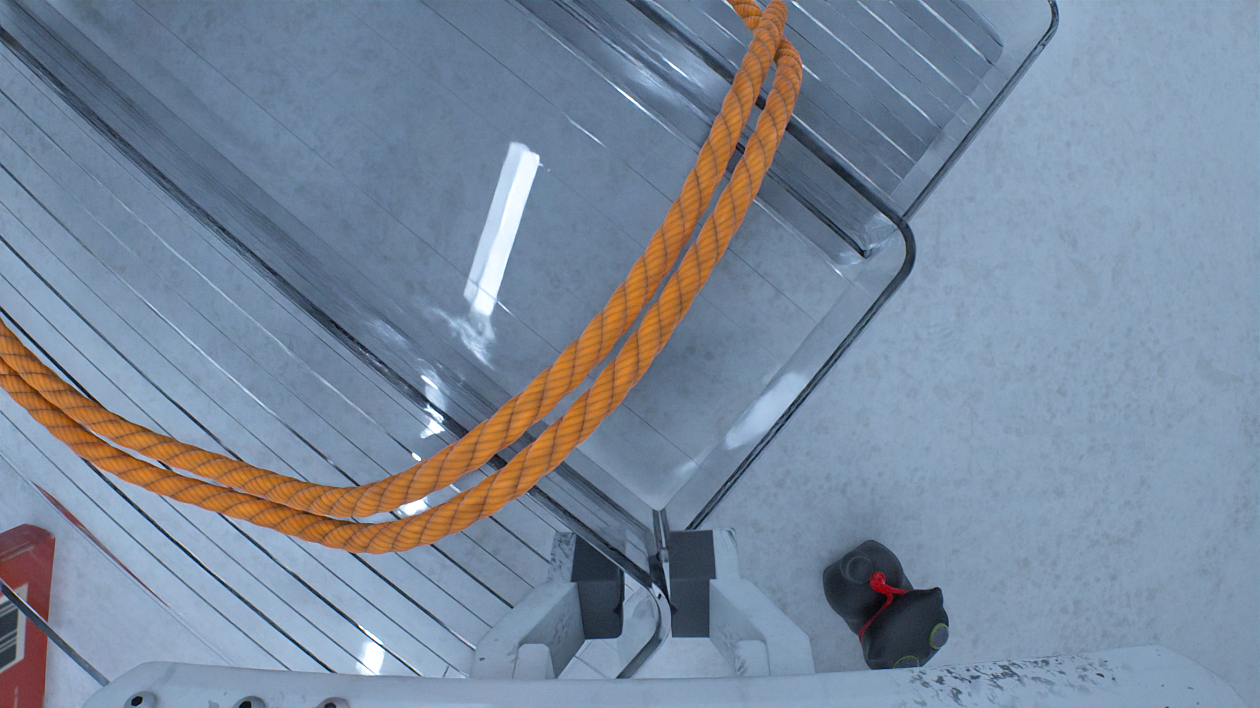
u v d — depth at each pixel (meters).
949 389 0.250
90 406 0.170
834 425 0.251
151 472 0.170
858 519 0.253
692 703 0.120
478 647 0.142
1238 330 0.249
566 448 0.140
